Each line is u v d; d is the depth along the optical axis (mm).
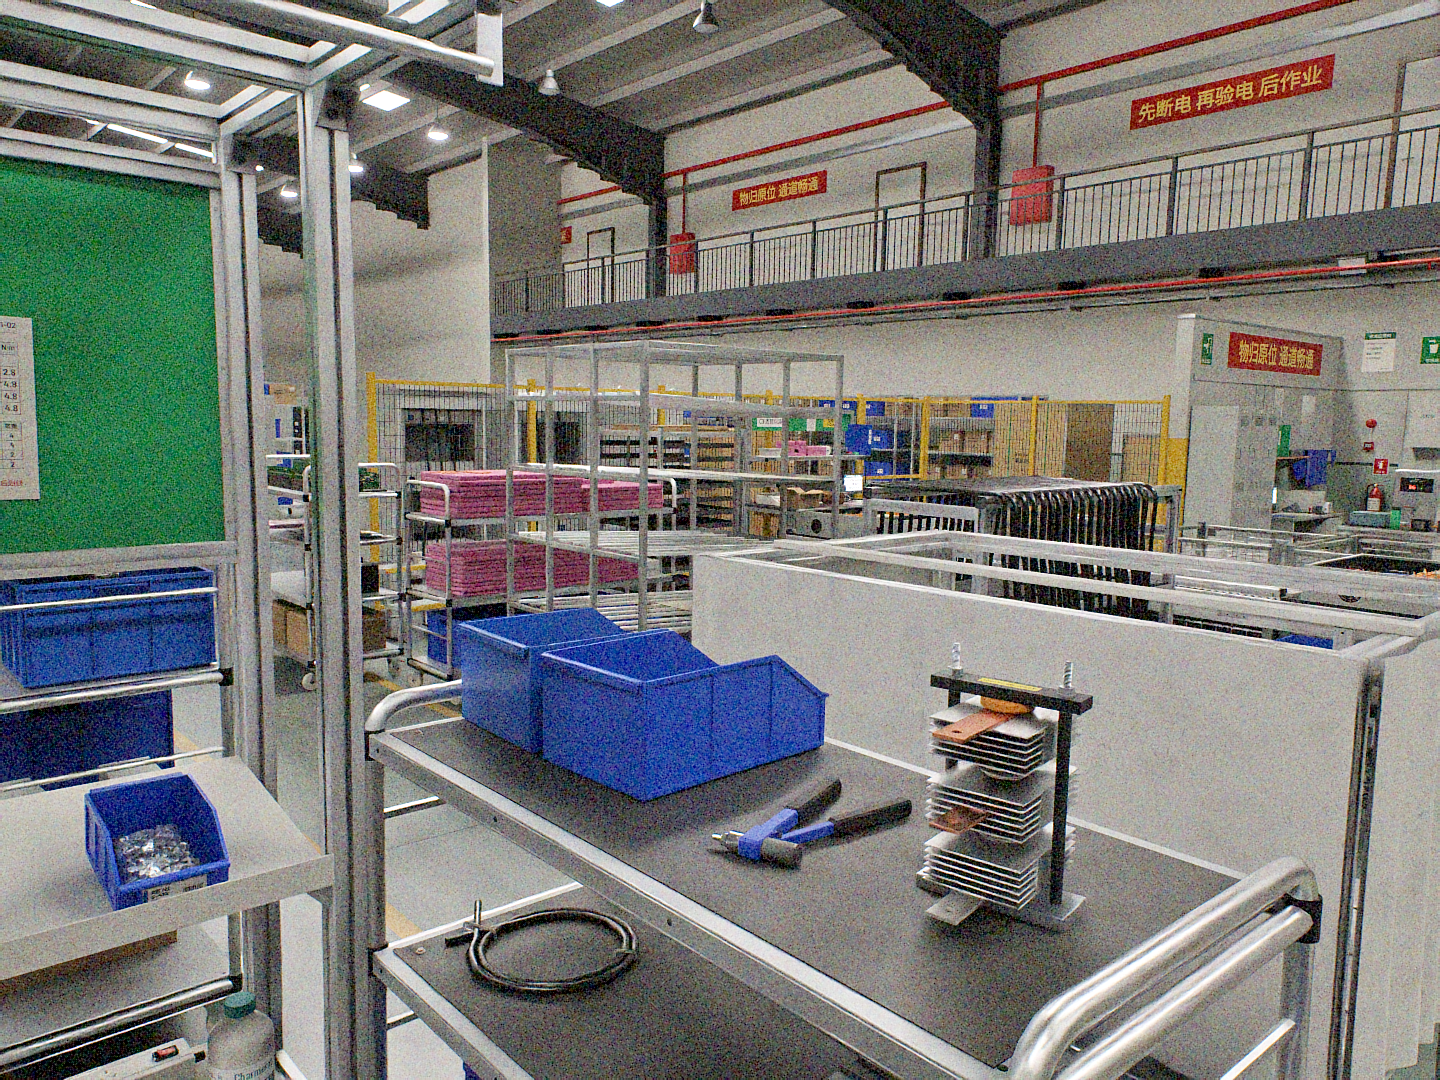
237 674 1446
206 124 1332
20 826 1243
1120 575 3930
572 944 1600
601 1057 1323
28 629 2409
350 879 1251
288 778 4703
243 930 1496
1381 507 11880
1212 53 14241
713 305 19043
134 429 1327
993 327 15451
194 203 1346
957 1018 832
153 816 1239
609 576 6550
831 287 16892
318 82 1107
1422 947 1510
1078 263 13688
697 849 1143
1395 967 1492
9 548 1255
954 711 1014
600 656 1467
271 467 6845
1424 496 11318
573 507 6320
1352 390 12019
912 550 2611
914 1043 801
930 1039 807
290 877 1189
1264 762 1376
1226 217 14227
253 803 1349
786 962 915
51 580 2671
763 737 1413
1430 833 1490
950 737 920
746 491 10208
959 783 995
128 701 2939
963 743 913
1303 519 10292
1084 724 1552
